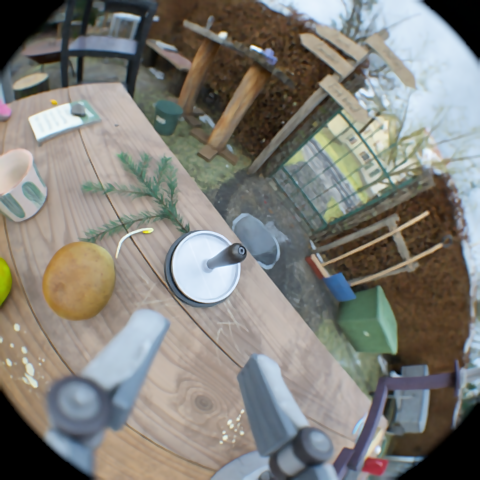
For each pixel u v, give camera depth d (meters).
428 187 0.938
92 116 0.227
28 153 0.096
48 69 0.659
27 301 0.092
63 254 0.105
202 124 1.786
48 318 0.104
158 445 0.096
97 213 0.193
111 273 0.140
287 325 0.301
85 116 0.217
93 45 0.435
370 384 1.485
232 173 1.661
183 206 0.287
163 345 0.174
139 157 0.274
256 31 1.103
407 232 1.285
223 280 0.242
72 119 0.196
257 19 1.007
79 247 0.120
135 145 0.279
